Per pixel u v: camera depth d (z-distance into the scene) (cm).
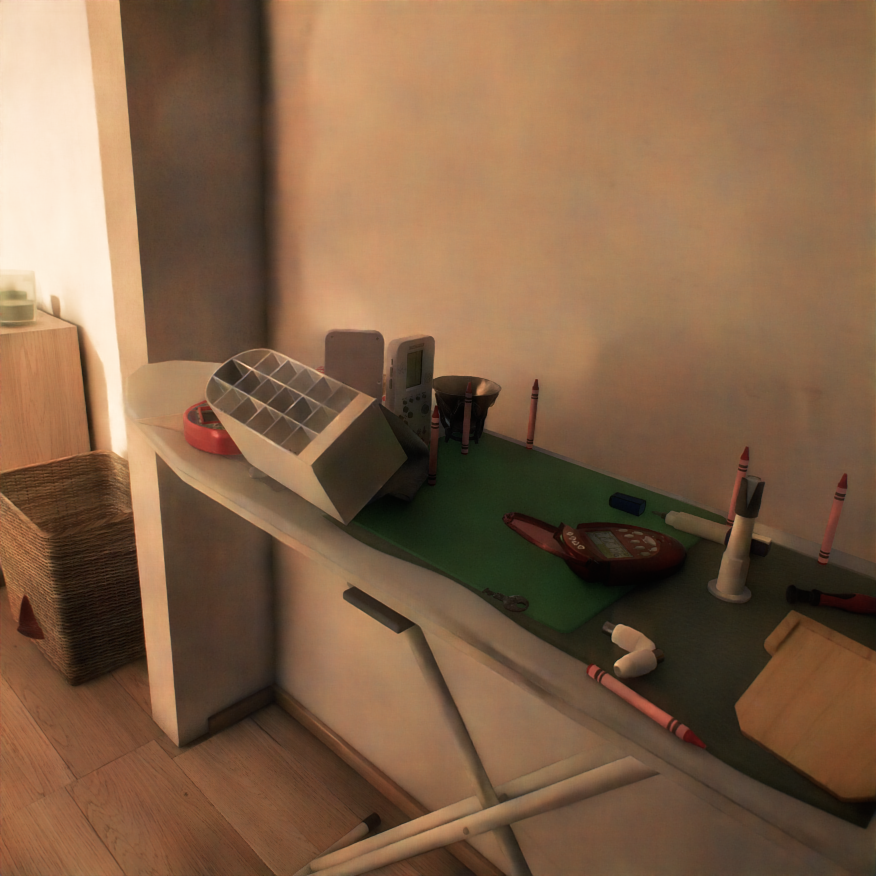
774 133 74.9
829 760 42.9
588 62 87.2
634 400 92.5
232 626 160.3
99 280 195.7
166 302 129.0
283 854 135.7
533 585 61.9
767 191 76.5
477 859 132.6
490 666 56.0
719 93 77.8
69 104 185.8
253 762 156.0
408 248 114.2
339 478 67.6
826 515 79.3
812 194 73.7
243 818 142.6
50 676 177.9
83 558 165.9
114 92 117.4
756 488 58.9
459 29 99.0
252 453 75.5
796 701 45.9
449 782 135.8
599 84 86.8
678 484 90.7
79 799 144.6
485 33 96.3
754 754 45.0
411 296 115.9
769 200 76.6
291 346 141.3
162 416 98.1
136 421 97.4
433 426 77.9
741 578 61.6
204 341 136.5
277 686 173.2
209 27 121.3
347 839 136.8
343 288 127.0
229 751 158.6
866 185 70.3
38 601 175.5
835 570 67.8
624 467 95.6
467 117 101.1
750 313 80.4
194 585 150.0
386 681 142.9
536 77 92.4
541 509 76.2
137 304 127.6
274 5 123.9
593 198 90.5
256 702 170.1
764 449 82.4
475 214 103.7
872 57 67.9
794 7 71.4
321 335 134.1
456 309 110.0
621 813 108.4
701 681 51.5
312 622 157.4
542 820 120.5
